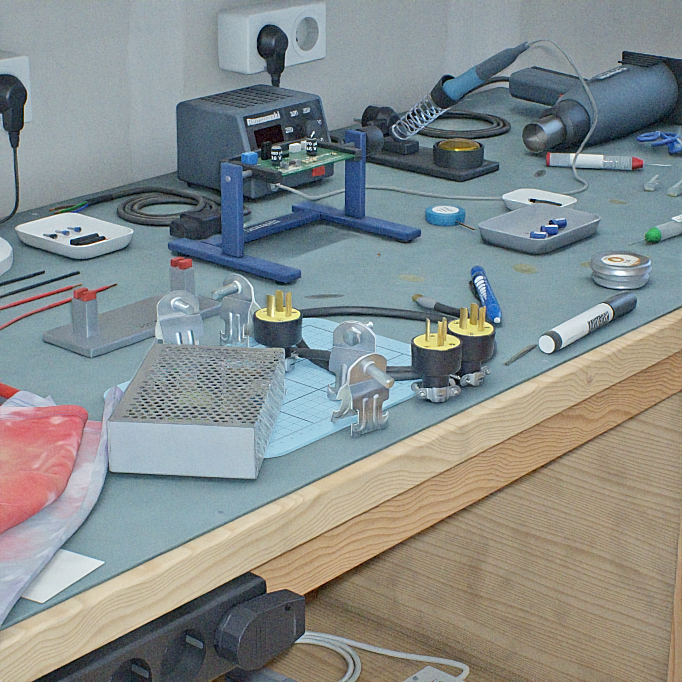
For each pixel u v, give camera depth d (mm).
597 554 1850
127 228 1626
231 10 1901
